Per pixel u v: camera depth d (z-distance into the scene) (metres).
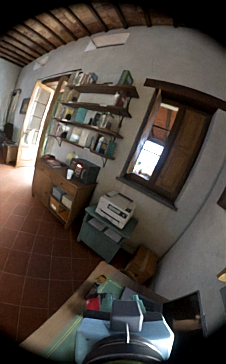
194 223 1.094
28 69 2.748
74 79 1.487
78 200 1.555
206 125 1.063
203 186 1.086
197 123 1.113
